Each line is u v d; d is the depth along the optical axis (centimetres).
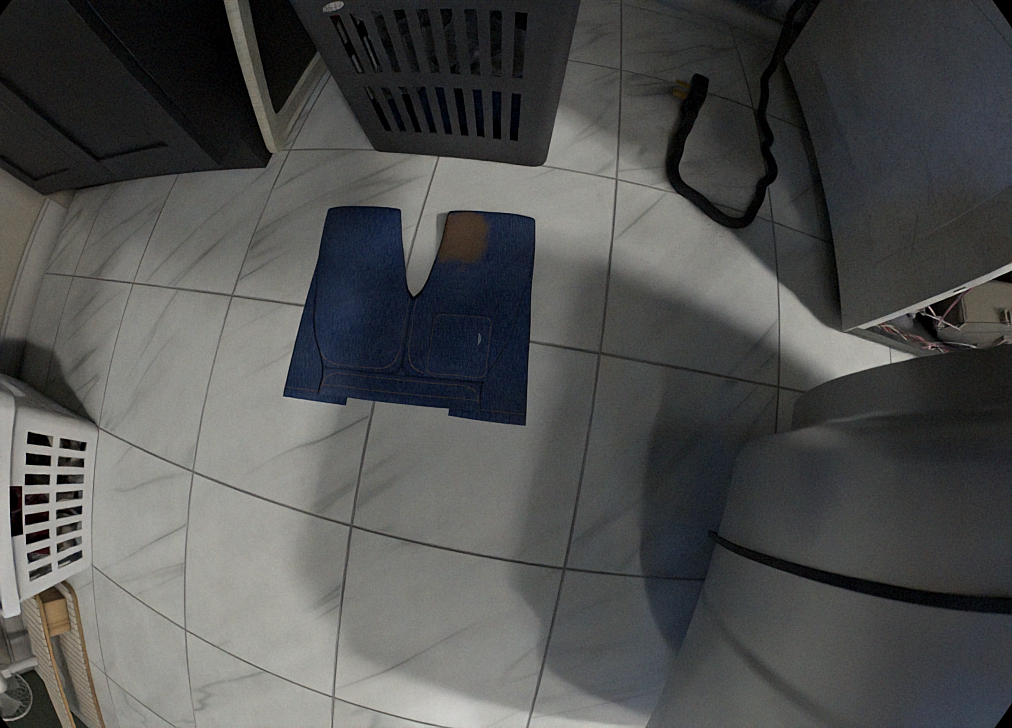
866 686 9.2
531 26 31.9
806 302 54.2
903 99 31.0
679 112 61.1
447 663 45.5
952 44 17.1
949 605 7.3
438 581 47.7
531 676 45.0
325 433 51.4
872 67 35.7
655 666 44.8
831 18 42.0
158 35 26.9
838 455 16.9
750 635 18.5
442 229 56.6
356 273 54.5
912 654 7.9
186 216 58.7
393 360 52.4
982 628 5.3
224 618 46.0
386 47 43.9
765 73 57.8
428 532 48.9
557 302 54.3
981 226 22.1
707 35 66.5
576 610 46.8
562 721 43.4
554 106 44.6
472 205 57.3
